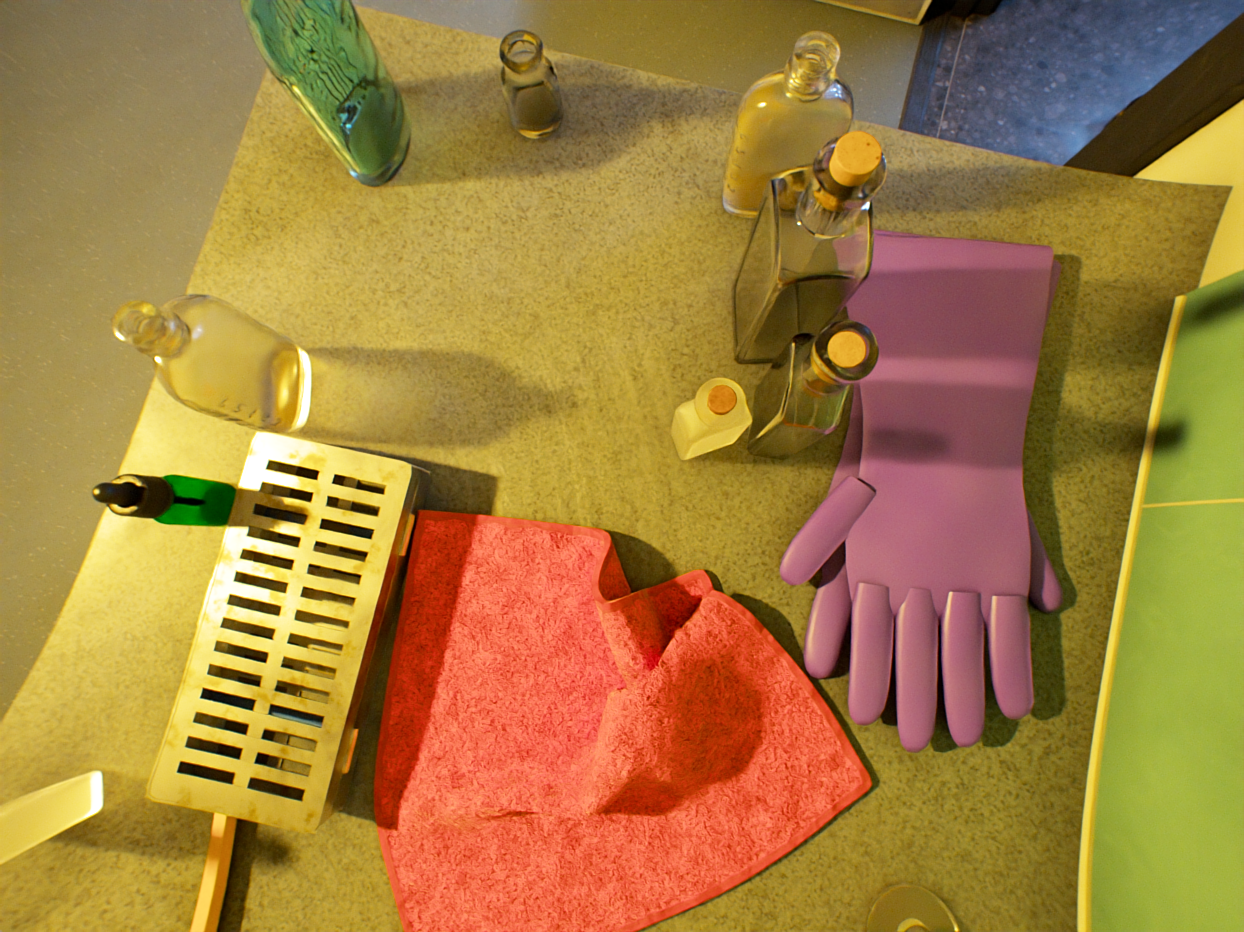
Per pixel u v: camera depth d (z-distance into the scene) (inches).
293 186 17.60
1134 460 15.97
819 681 15.55
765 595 15.84
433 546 15.99
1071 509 15.87
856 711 14.78
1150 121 19.80
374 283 17.18
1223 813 12.58
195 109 58.12
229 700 15.62
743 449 16.31
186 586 16.32
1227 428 14.15
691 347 16.69
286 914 15.28
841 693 15.50
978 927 14.78
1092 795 14.93
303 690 15.86
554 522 16.23
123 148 57.82
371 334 17.00
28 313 56.12
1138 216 16.74
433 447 16.57
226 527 16.48
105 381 55.19
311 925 15.23
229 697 15.63
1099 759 15.02
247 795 14.36
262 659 16.03
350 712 14.67
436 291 17.10
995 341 15.73
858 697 14.77
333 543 15.00
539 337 16.85
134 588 16.36
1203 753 12.97
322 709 14.54
